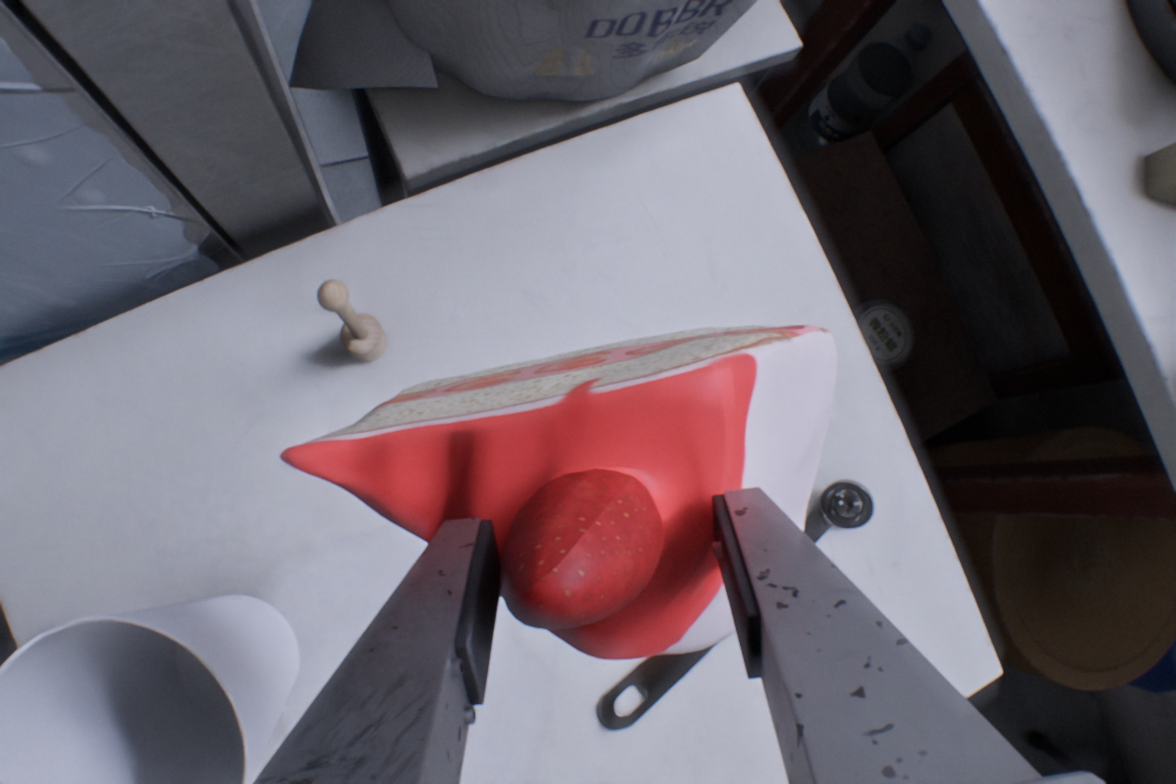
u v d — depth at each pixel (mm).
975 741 74
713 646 393
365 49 379
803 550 111
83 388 368
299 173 347
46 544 355
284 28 1124
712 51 441
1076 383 899
